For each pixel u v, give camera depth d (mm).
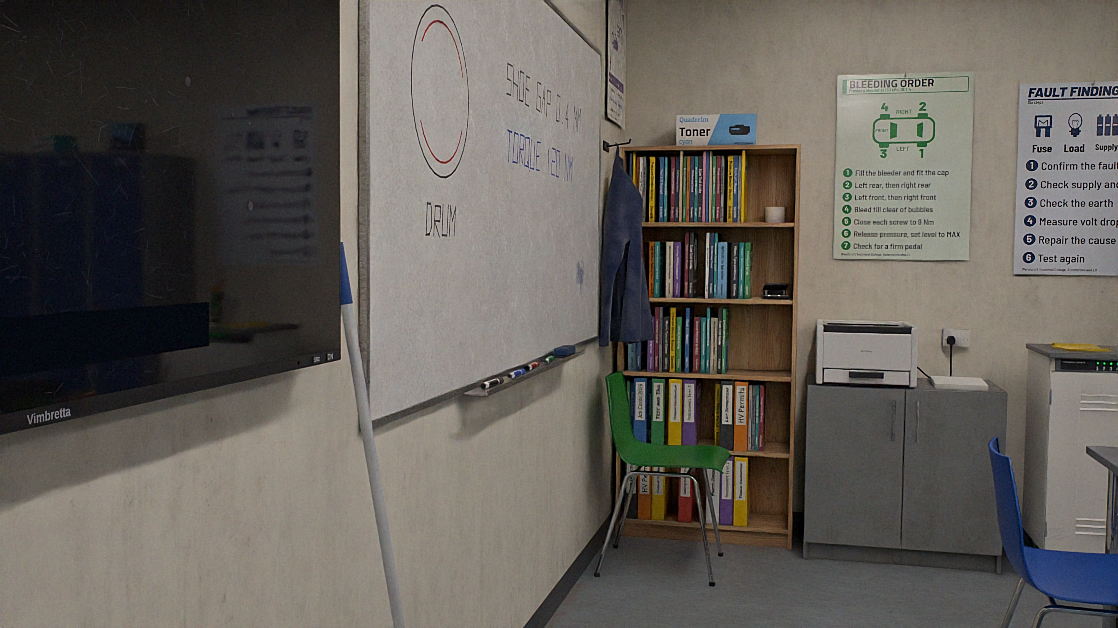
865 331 4401
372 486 1954
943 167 4710
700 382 4950
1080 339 4628
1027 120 4619
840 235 4830
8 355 1065
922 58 4719
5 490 1172
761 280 4919
